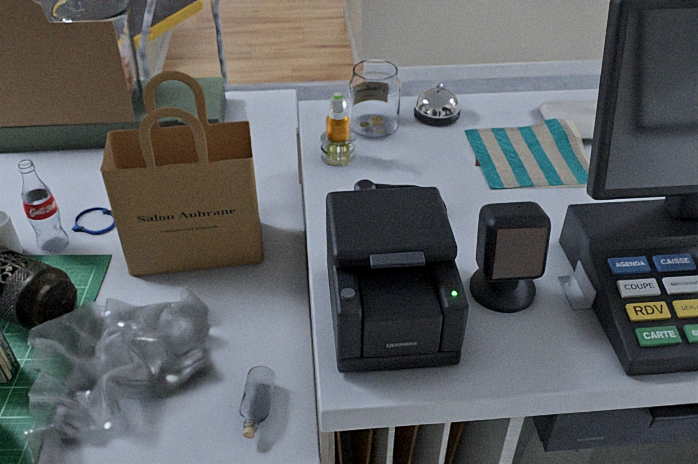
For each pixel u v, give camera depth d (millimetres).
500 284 871
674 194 837
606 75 775
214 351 1016
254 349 1019
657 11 744
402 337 753
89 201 1297
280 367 993
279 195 1316
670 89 781
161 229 1087
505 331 843
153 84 1050
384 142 1176
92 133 1413
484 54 3226
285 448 891
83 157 1412
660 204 930
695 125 801
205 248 1126
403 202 828
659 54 763
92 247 1195
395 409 760
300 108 1265
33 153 1422
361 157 1140
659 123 796
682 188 834
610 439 869
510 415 789
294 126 1513
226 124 1114
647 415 843
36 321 988
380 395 768
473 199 1052
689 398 802
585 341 832
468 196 1058
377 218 804
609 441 872
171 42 3591
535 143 1172
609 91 777
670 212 909
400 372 793
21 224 1242
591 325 852
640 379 788
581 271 892
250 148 1149
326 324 850
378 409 757
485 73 3278
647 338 791
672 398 799
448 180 1091
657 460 1234
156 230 1086
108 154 1070
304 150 1155
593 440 867
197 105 1084
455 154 1149
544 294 894
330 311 868
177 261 1134
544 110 1247
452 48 3191
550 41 3216
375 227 791
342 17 3862
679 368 788
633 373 785
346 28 3745
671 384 783
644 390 783
